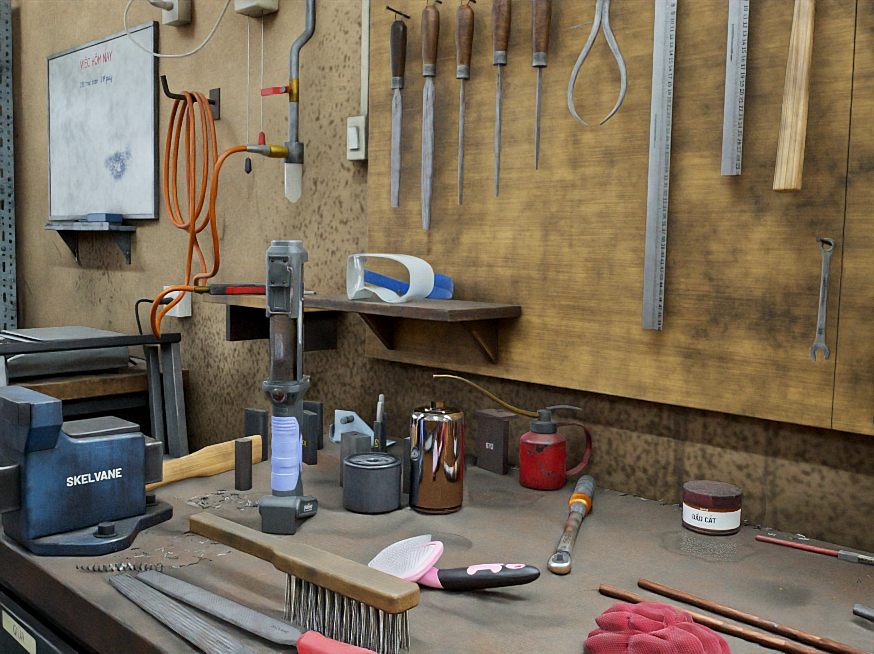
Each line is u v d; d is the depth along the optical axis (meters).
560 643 0.753
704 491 1.057
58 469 0.945
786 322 1.040
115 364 1.943
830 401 1.009
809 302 1.020
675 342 1.144
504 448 1.302
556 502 1.171
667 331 1.151
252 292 1.694
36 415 0.902
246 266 1.884
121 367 1.957
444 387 1.488
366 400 1.631
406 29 1.435
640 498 1.198
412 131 1.463
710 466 1.154
